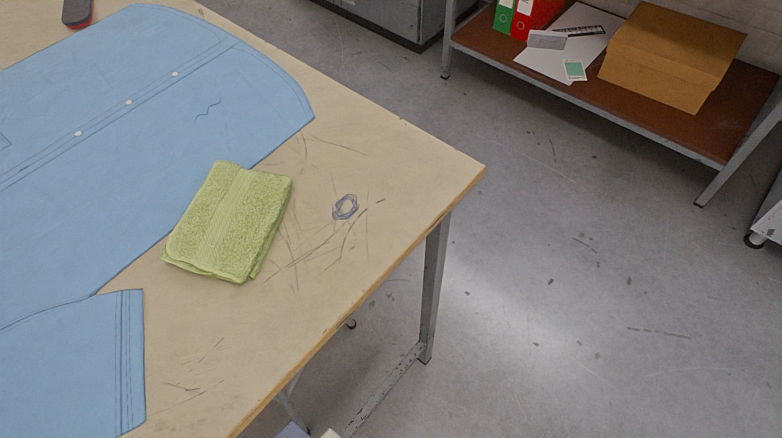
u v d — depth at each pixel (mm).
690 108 1610
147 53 878
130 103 797
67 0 967
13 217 675
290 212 667
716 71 1501
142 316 581
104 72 851
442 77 2100
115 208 677
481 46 1872
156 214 670
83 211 676
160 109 791
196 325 577
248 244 607
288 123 763
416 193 678
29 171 722
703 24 1638
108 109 794
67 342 567
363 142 738
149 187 697
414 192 679
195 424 512
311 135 750
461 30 1935
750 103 1641
